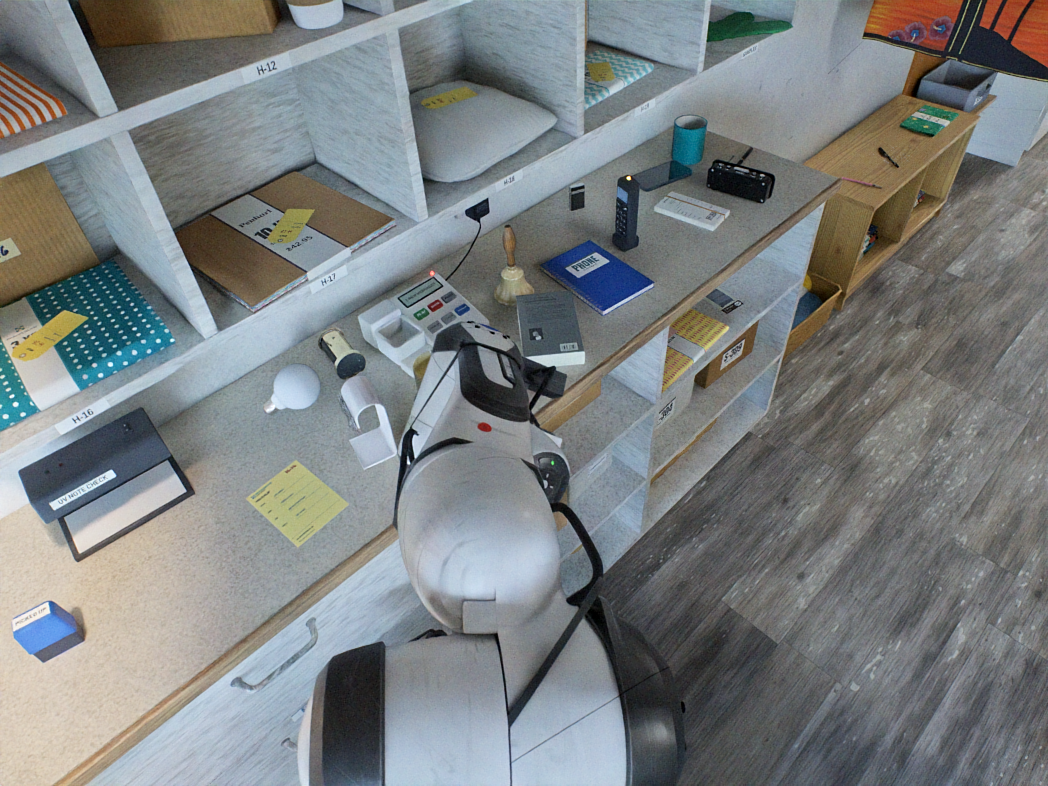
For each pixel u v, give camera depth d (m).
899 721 1.690
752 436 2.332
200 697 0.980
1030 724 1.668
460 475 0.459
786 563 2.002
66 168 0.951
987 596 1.895
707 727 1.709
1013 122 3.314
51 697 0.921
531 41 1.179
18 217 0.910
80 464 1.039
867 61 2.644
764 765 1.642
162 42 0.837
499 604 0.413
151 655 0.954
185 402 1.276
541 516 0.438
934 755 1.634
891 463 2.221
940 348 2.566
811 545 2.037
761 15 1.580
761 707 1.733
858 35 2.484
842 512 2.108
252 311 0.934
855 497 2.142
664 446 1.864
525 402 0.588
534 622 0.413
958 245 2.991
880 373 2.496
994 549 1.991
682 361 1.670
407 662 0.386
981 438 2.268
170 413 1.265
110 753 0.873
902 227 2.833
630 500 1.913
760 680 1.779
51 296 0.943
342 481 1.143
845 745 1.661
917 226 2.952
